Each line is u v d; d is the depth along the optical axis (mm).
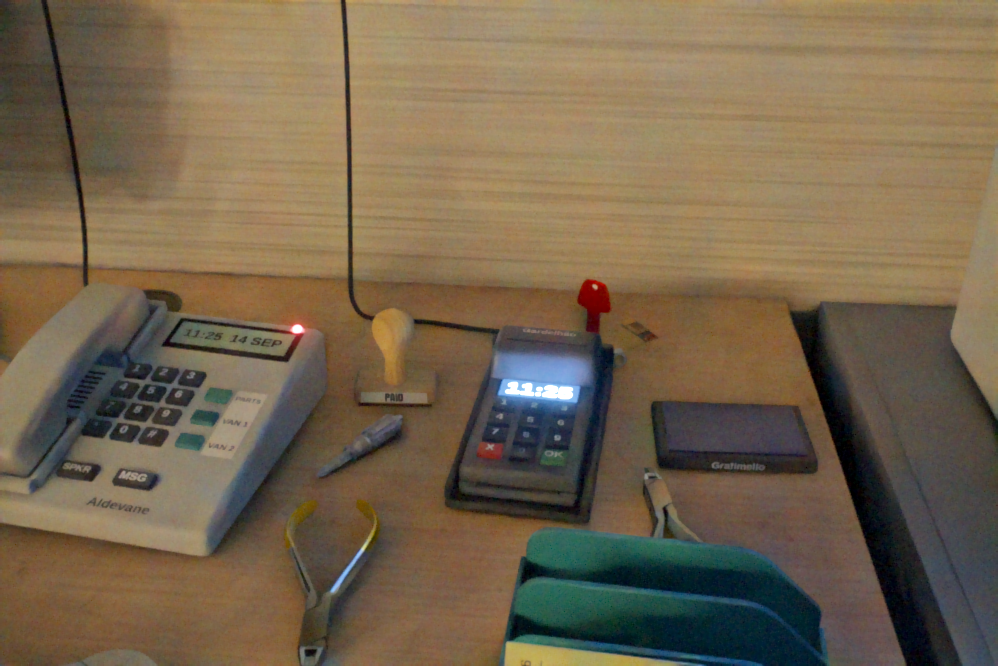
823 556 661
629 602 528
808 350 1008
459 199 967
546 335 795
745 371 856
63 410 705
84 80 944
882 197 930
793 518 693
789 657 528
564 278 995
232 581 638
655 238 968
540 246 982
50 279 995
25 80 949
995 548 668
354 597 627
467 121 931
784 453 735
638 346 890
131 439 703
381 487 720
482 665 581
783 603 564
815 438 773
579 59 896
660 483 705
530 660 458
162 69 933
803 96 894
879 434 778
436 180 960
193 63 928
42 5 837
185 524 648
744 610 519
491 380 778
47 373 703
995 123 890
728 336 906
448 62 907
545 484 679
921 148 906
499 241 983
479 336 904
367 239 994
